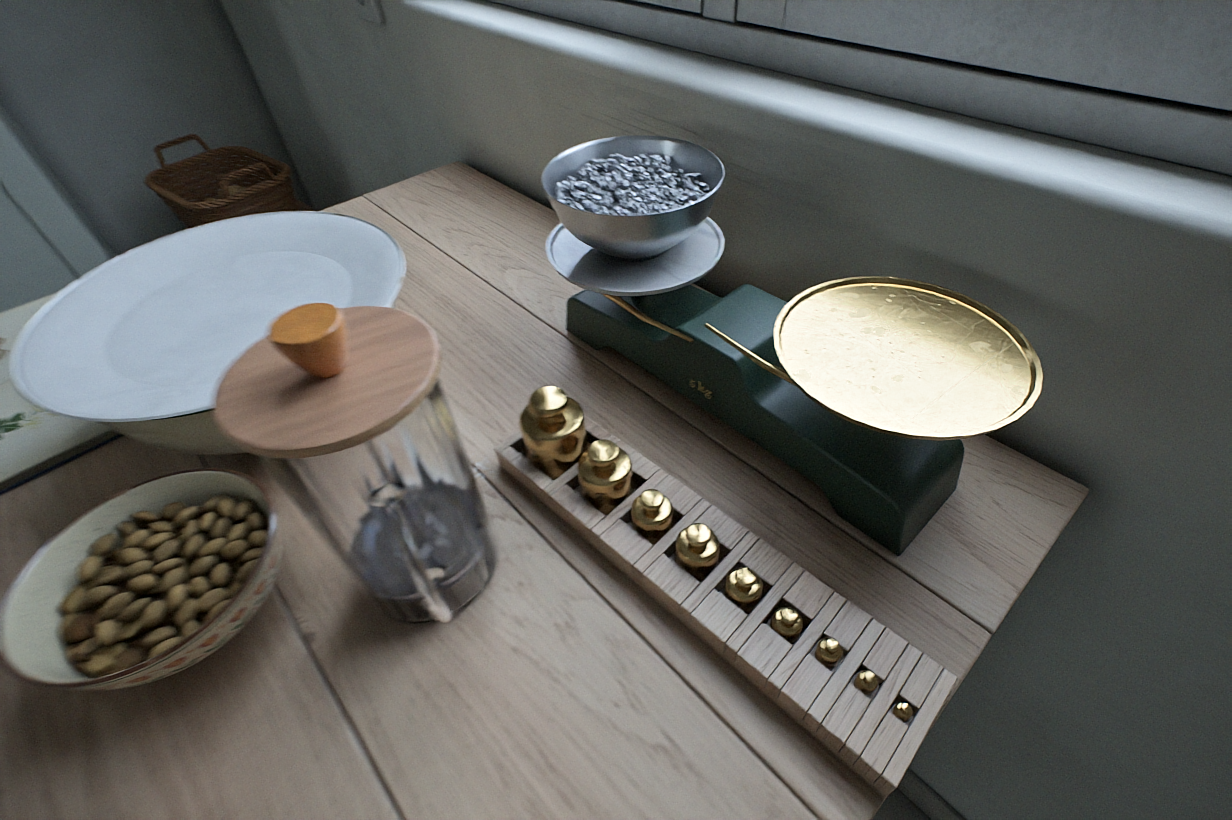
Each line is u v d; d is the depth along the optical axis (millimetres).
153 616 359
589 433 489
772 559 398
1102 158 402
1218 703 488
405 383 287
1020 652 618
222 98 1579
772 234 573
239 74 1578
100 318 478
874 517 417
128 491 411
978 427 333
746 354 414
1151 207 359
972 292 459
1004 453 483
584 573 424
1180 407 398
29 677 323
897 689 338
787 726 349
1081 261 396
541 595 413
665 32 629
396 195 864
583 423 457
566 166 521
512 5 787
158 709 372
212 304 497
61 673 345
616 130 660
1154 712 537
